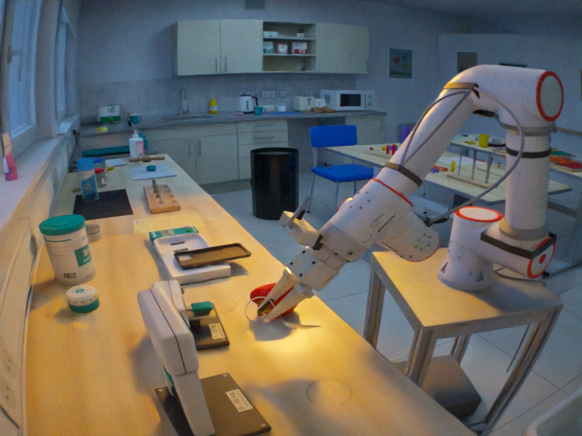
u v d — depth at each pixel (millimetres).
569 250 2422
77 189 1696
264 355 692
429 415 531
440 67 5124
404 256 719
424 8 4590
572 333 1735
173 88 4051
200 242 1153
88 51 3538
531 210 787
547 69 3627
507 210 836
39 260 1037
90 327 750
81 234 896
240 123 3902
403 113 5244
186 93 4125
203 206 1493
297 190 3424
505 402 1051
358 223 625
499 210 3635
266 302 693
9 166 924
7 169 925
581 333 1720
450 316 884
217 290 914
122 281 944
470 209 1012
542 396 1331
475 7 4011
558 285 2235
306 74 4536
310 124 4816
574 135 3586
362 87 4876
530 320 898
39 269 984
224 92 4276
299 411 556
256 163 3256
